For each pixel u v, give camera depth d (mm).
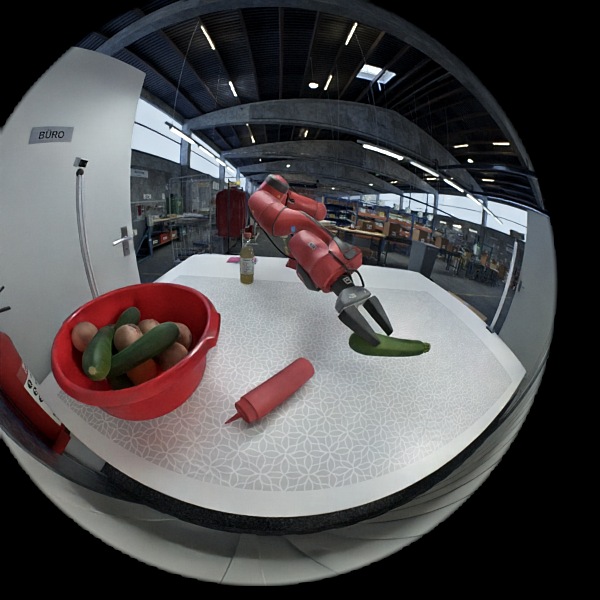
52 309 384
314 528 256
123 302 435
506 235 4570
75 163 252
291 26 1618
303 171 23631
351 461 181
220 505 122
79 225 338
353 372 373
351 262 382
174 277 886
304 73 4747
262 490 152
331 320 581
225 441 233
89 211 518
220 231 2983
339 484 146
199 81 4645
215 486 153
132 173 5626
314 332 524
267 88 6292
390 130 7129
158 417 253
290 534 217
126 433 200
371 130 7463
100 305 376
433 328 489
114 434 187
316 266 408
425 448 143
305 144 15217
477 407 138
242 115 7967
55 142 218
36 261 300
